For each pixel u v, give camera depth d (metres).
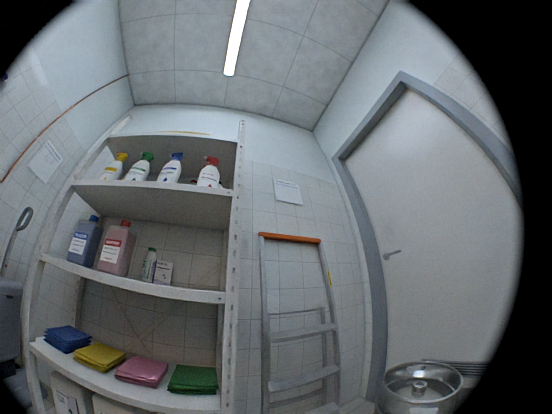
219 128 1.157
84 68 0.340
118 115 1.008
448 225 0.308
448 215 0.308
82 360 0.208
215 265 0.679
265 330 0.511
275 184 0.964
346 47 0.533
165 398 0.219
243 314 0.610
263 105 1.335
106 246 0.403
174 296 0.328
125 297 0.521
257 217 0.834
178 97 1.212
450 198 0.291
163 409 0.181
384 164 0.729
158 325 0.511
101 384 0.166
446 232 0.319
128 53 0.591
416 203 0.510
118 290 0.524
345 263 0.837
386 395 0.181
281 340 0.478
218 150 0.669
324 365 0.487
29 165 0.294
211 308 0.595
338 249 0.869
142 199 0.501
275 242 0.793
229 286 0.365
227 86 1.138
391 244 0.683
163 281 0.530
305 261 0.782
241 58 0.849
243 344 0.550
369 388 0.402
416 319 0.389
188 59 0.823
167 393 0.243
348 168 1.113
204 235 0.728
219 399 0.259
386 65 0.372
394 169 0.651
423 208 0.464
